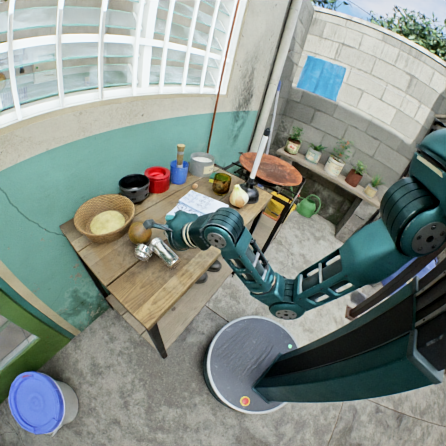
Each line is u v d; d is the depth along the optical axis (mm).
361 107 1464
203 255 601
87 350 855
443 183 144
